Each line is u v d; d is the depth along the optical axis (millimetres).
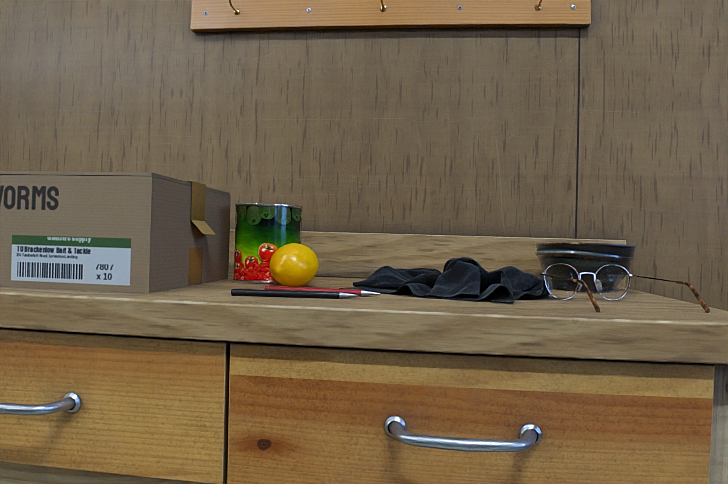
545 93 1024
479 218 1036
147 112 1112
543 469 549
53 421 610
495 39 1035
